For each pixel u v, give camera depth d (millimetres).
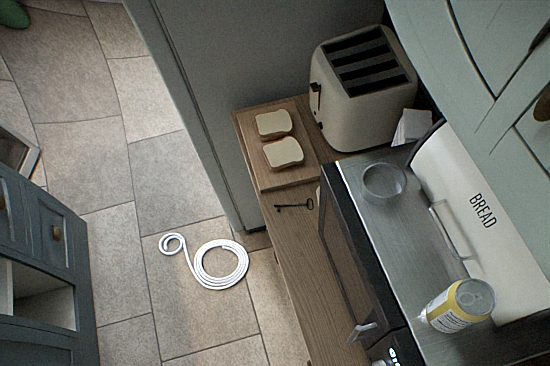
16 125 2295
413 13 484
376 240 584
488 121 392
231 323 1787
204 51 936
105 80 2446
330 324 830
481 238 505
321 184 690
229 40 929
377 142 986
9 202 1489
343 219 604
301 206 952
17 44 2491
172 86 1000
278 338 1751
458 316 432
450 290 440
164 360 1731
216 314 1807
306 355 1716
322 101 926
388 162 641
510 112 362
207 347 1747
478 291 429
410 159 613
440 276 557
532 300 451
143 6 847
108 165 2189
